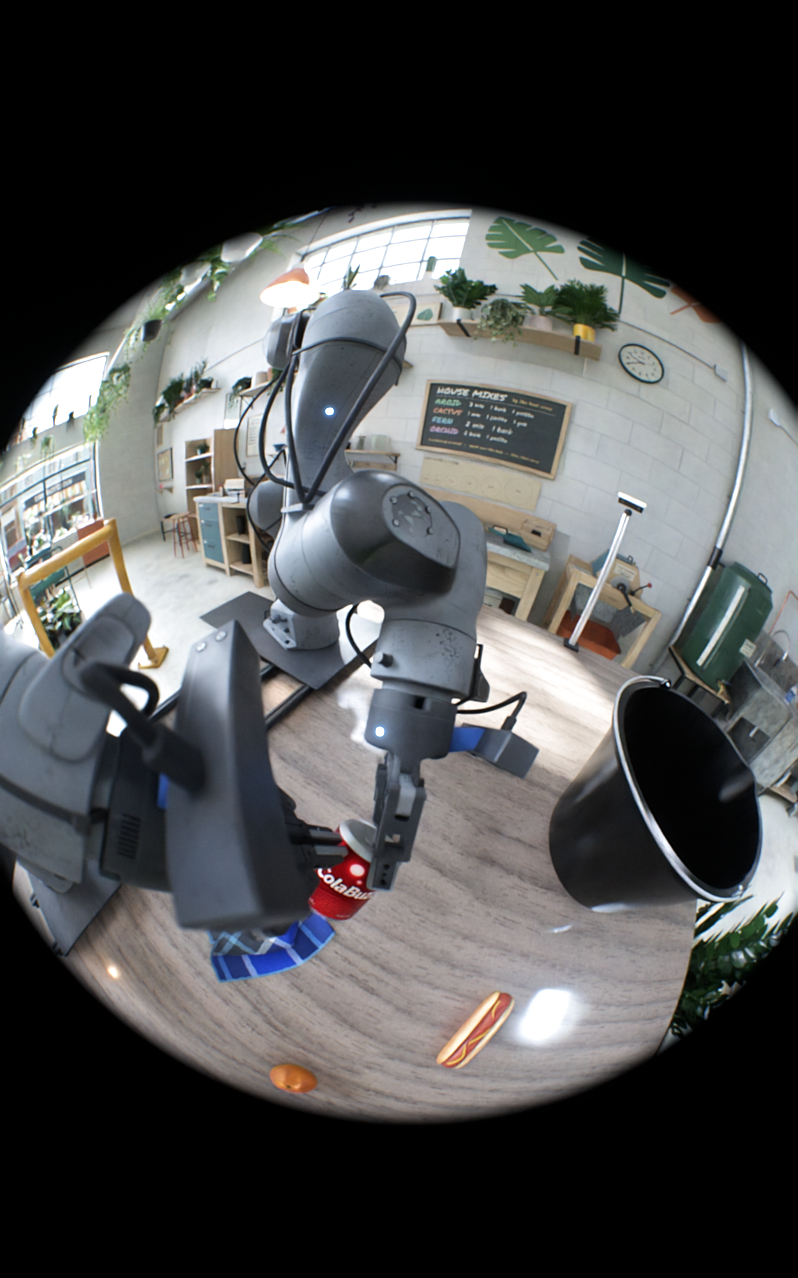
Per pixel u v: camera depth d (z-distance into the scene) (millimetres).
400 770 201
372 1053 103
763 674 1103
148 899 189
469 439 1607
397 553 165
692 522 1150
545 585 1984
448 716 220
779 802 954
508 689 692
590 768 339
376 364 163
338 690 607
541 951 242
